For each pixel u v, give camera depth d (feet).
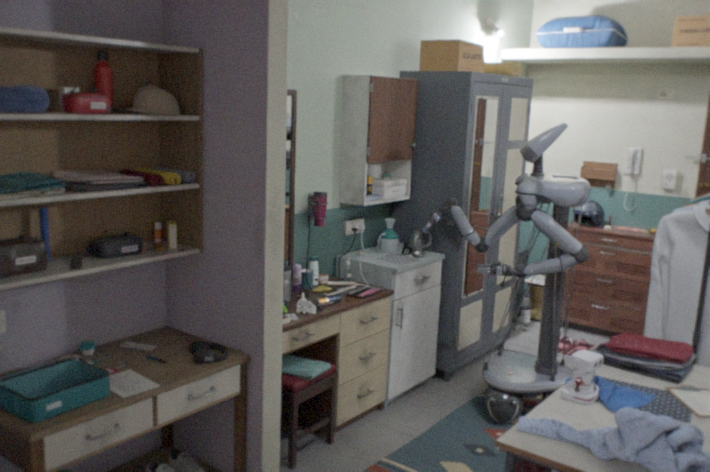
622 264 17.604
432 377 15.043
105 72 8.675
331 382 11.686
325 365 11.349
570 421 7.679
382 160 13.340
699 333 9.852
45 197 7.769
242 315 9.486
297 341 10.833
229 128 9.146
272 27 8.542
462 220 13.547
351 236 14.031
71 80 8.708
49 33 7.520
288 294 11.666
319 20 12.277
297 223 12.634
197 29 9.260
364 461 11.406
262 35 8.569
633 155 18.112
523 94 15.440
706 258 9.657
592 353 8.266
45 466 7.253
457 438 12.299
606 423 7.666
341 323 11.705
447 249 14.253
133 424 8.085
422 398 13.946
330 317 11.430
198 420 10.396
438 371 15.396
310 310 11.206
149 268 10.141
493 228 13.546
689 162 17.391
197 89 9.280
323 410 12.150
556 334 12.898
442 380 14.901
